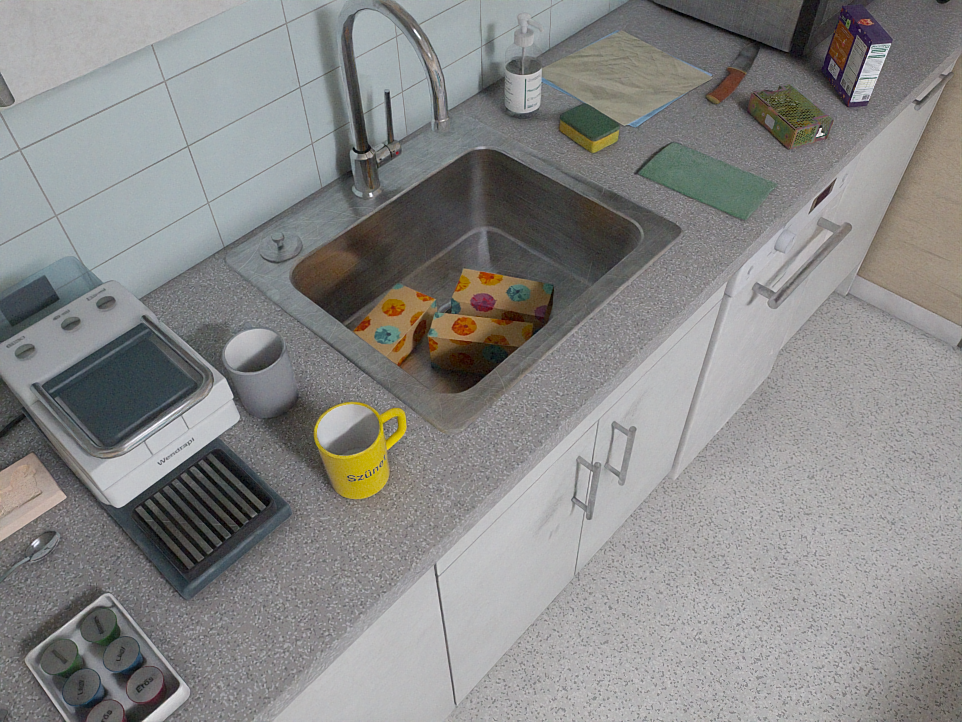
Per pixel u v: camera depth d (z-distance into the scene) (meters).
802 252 1.653
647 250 1.239
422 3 1.308
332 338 1.134
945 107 1.937
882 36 1.387
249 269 1.230
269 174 1.257
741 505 1.978
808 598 1.822
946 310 2.250
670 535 1.930
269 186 1.269
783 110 1.408
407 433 1.031
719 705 1.677
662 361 1.358
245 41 1.102
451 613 1.225
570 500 1.384
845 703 1.675
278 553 0.927
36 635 0.870
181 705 0.820
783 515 1.958
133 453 0.749
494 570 1.272
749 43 1.632
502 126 1.463
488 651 1.503
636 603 1.823
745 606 1.813
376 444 0.908
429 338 1.264
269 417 1.048
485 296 1.345
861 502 1.976
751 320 1.632
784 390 2.203
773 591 1.834
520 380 1.083
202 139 1.132
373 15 1.245
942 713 1.658
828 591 1.832
